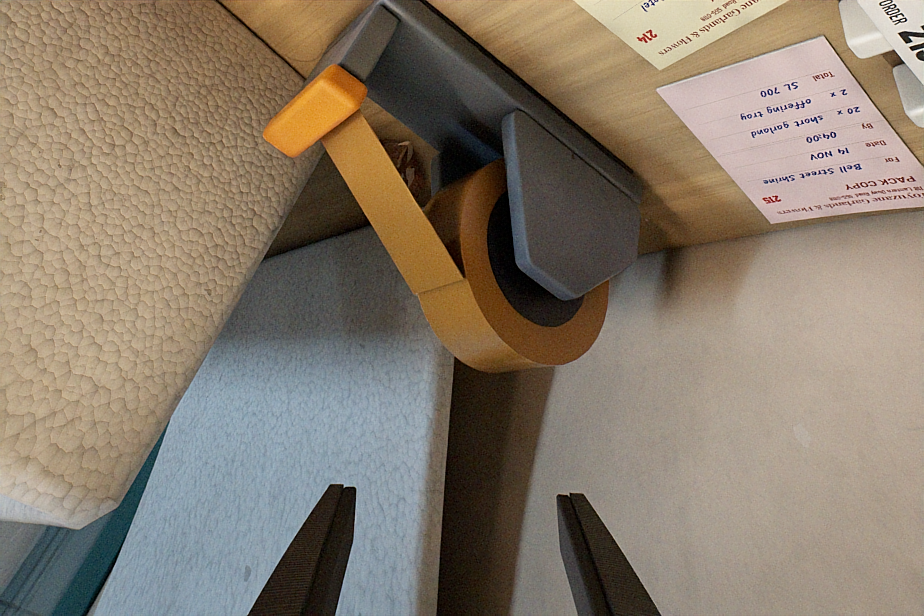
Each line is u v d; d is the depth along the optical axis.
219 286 0.372
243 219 0.397
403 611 0.363
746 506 0.327
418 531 0.376
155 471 0.666
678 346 0.402
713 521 0.333
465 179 0.371
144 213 0.359
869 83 0.313
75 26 0.372
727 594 0.318
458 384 0.520
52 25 0.364
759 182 0.378
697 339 0.396
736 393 0.359
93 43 0.376
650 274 0.456
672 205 0.422
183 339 0.349
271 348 0.599
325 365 0.519
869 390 0.322
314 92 0.317
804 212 0.381
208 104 0.410
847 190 0.359
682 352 0.397
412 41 0.373
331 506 0.088
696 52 0.336
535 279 0.333
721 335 0.386
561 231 0.348
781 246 0.398
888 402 0.316
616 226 0.375
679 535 0.339
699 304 0.411
